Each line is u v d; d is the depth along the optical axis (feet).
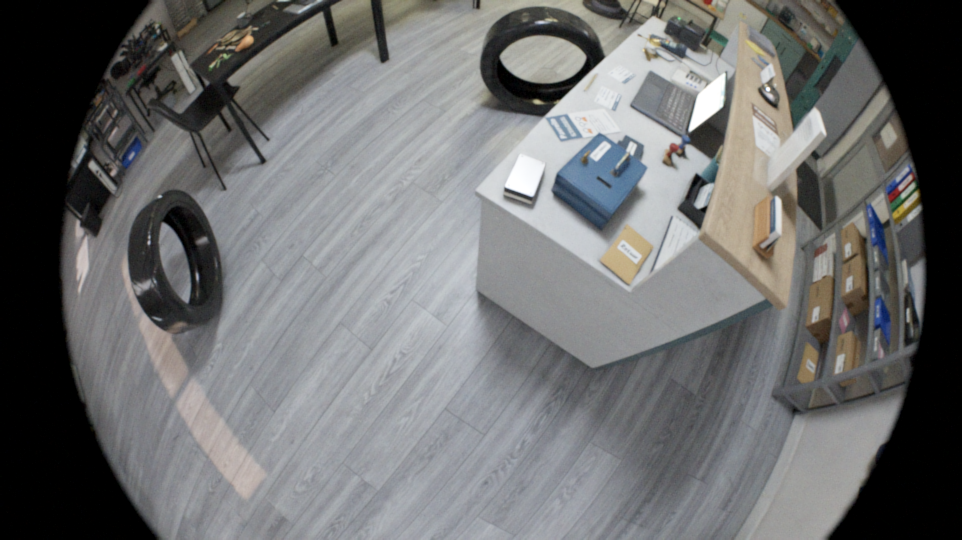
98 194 4.538
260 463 3.701
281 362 4.361
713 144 3.233
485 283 4.459
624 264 2.544
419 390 4.421
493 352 4.679
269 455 3.785
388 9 7.960
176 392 3.825
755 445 4.165
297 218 5.225
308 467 3.820
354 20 7.716
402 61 6.825
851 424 2.509
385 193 5.474
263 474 3.636
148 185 5.369
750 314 1.732
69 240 4.314
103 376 3.316
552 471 4.096
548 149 2.946
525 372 4.602
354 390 4.339
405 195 5.478
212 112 4.237
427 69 6.718
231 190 5.375
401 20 7.643
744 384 4.609
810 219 6.209
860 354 3.154
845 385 3.004
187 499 2.971
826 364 3.339
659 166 2.995
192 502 2.984
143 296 2.670
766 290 1.497
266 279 4.802
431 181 5.601
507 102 6.012
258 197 5.340
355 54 6.956
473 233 5.301
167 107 3.661
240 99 6.404
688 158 3.087
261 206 5.275
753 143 1.912
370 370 4.464
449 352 4.641
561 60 7.141
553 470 4.102
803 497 2.602
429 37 7.265
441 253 5.153
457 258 5.140
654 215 2.779
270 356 4.371
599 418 4.401
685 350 4.812
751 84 2.304
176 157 5.702
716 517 3.665
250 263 4.874
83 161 3.139
